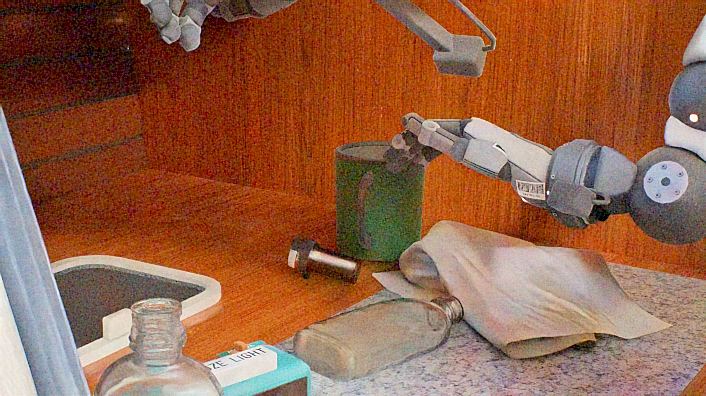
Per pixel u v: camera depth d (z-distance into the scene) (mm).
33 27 1101
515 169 775
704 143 715
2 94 1062
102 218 1045
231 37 1154
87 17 1174
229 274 881
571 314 753
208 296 805
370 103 1069
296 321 778
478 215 1025
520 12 959
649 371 696
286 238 986
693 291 853
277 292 839
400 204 906
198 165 1220
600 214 783
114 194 1139
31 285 95
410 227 919
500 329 723
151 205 1096
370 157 967
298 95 1119
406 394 656
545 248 820
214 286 827
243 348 552
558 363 706
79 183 1162
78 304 797
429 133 800
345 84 1082
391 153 835
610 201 750
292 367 547
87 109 1173
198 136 1211
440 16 1005
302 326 768
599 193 726
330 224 1035
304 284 859
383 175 894
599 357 717
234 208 1089
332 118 1100
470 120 808
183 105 1214
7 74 1068
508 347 729
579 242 972
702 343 745
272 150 1154
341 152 940
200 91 1195
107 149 1203
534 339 740
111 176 1209
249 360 531
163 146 1245
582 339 721
